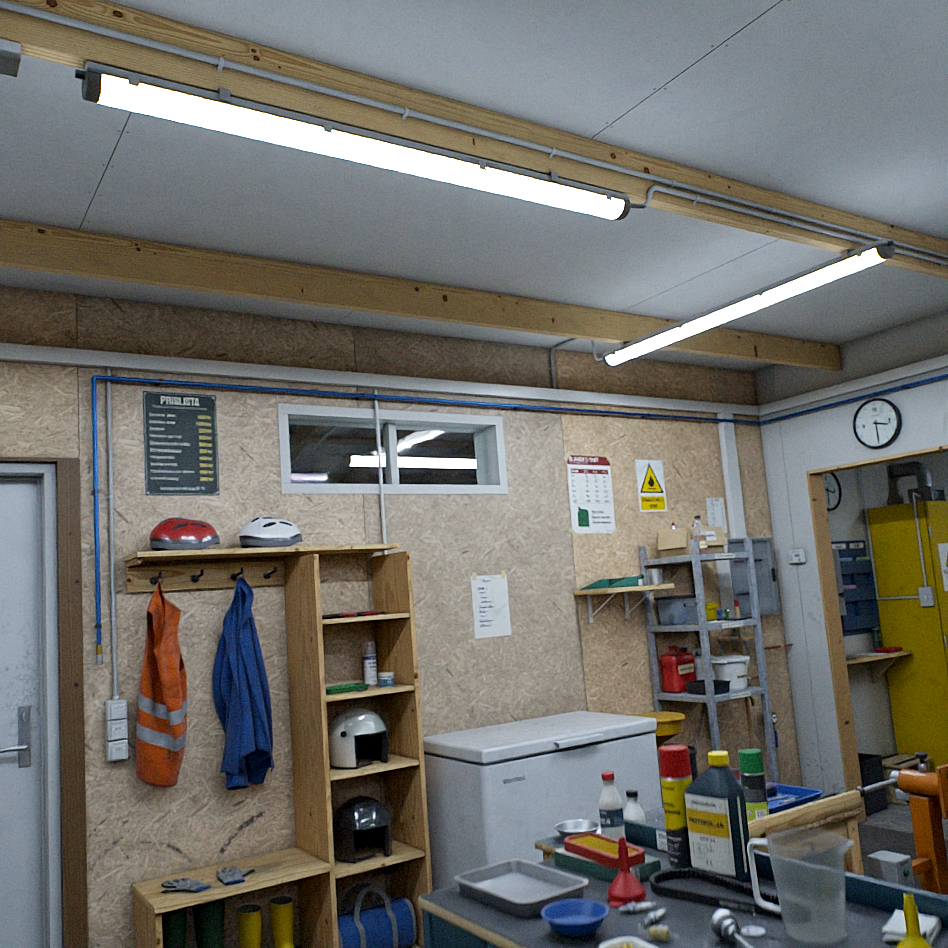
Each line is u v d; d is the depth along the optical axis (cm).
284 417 390.9
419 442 537.2
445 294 371.6
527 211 306.9
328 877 338.1
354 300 347.6
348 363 412.5
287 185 275.5
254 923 335.8
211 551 341.2
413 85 227.4
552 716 428.5
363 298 350.0
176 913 321.1
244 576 368.7
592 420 488.8
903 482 641.8
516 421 460.4
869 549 607.8
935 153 286.5
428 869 359.3
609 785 199.7
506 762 353.3
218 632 361.9
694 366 540.0
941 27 219.6
